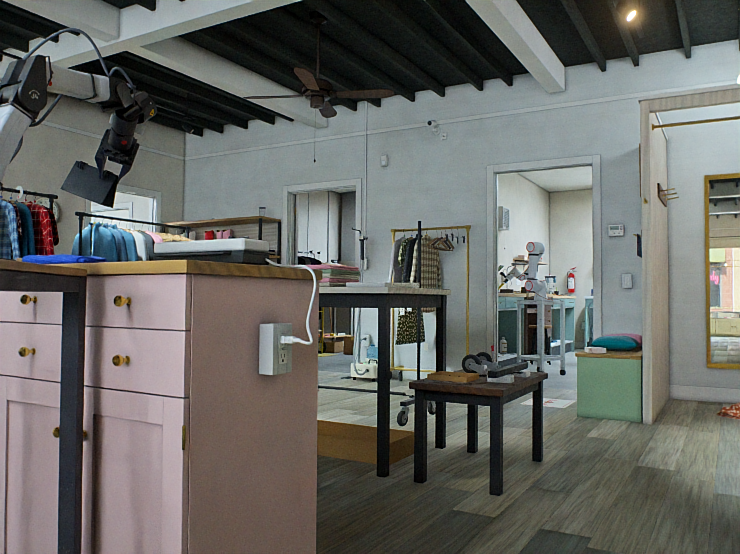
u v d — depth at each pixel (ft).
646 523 7.628
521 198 32.070
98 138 23.557
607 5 15.201
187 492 4.334
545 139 19.538
